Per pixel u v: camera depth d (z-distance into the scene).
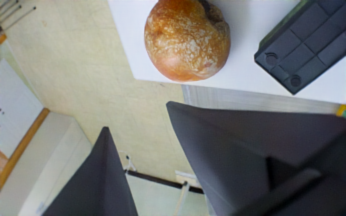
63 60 2.024
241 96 0.466
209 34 0.243
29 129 2.622
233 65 0.311
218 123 0.070
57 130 2.581
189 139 0.092
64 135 2.517
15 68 2.476
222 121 0.070
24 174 2.244
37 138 2.562
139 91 1.940
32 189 2.107
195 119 0.080
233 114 0.072
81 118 2.624
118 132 2.517
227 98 0.483
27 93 2.653
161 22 0.247
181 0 0.243
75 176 0.065
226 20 0.271
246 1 0.246
